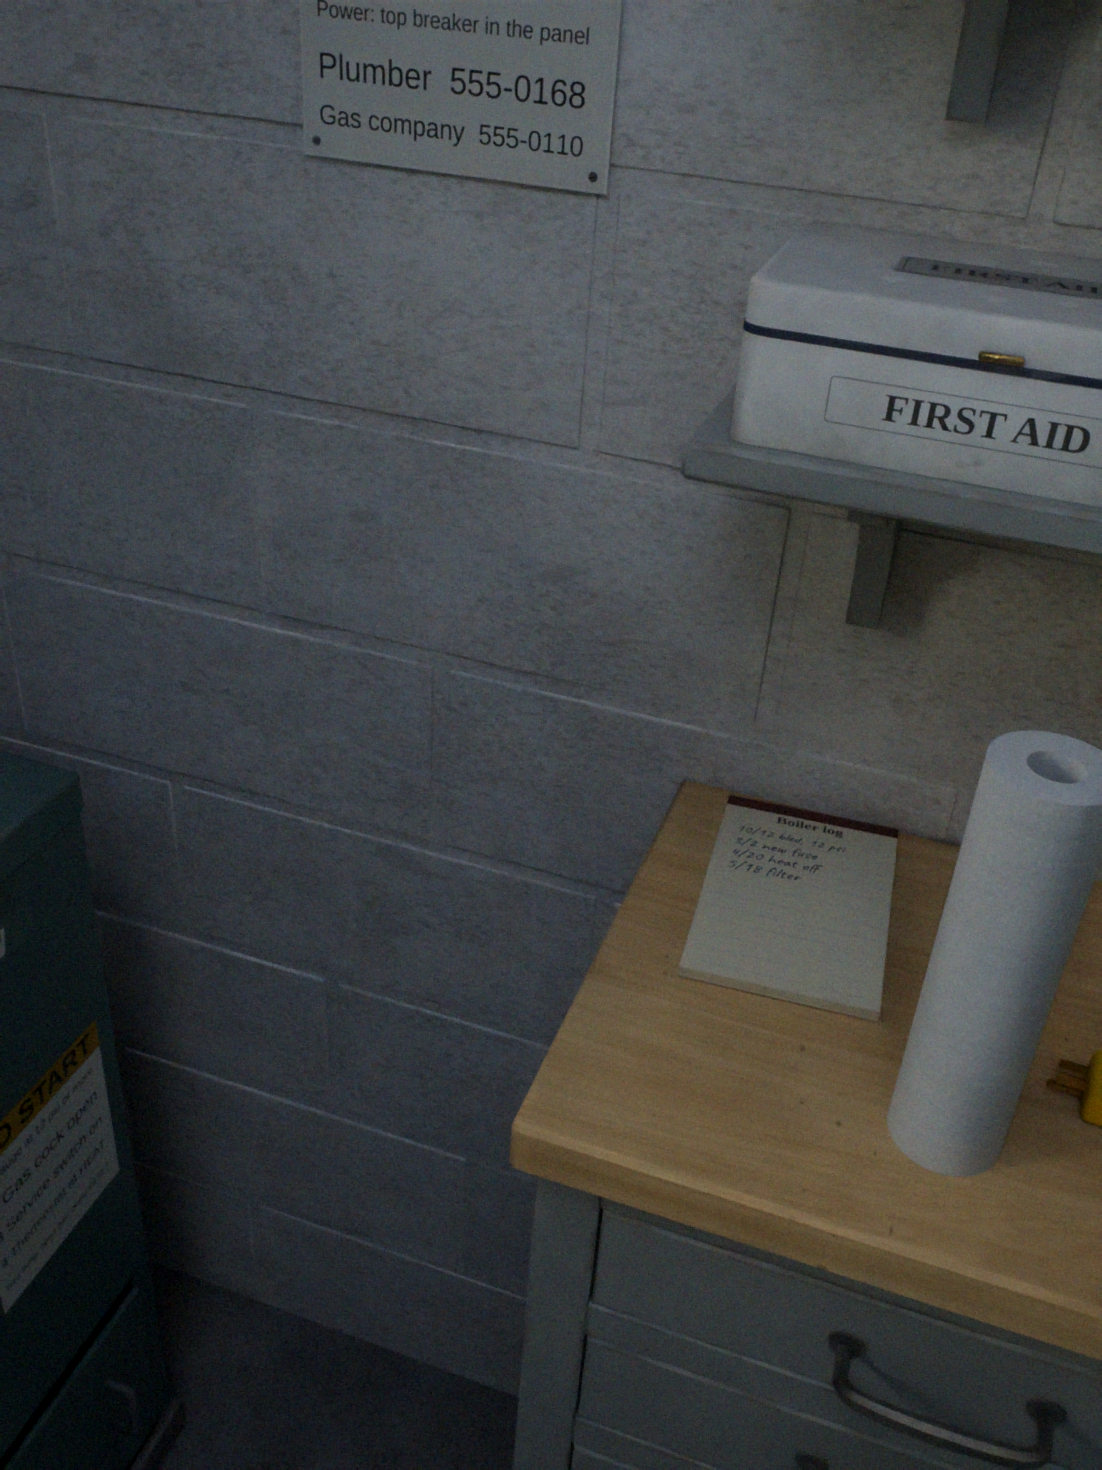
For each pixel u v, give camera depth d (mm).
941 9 762
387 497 1037
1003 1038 691
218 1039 1427
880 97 793
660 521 971
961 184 801
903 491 698
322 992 1336
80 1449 1287
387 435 1011
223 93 923
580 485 978
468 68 858
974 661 944
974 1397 770
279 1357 1595
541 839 1149
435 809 1176
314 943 1307
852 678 982
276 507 1075
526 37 838
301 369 1008
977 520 693
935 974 703
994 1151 744
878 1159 753
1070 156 775
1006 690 947
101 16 925
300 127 920
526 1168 771
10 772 1040
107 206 995
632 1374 866
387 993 1311
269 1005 1373
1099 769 641
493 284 927
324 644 1125
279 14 884
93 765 1289
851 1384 758
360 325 974
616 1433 904
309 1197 1511
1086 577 890
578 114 850
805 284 681
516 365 950
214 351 1025
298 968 1336
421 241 929
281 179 940
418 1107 1374
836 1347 782
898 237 792
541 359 941
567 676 1062
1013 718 955
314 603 1109
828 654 979
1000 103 774
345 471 1038
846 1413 814
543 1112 766
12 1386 1163
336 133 907
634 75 832
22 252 1039
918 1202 730
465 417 982
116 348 1052
